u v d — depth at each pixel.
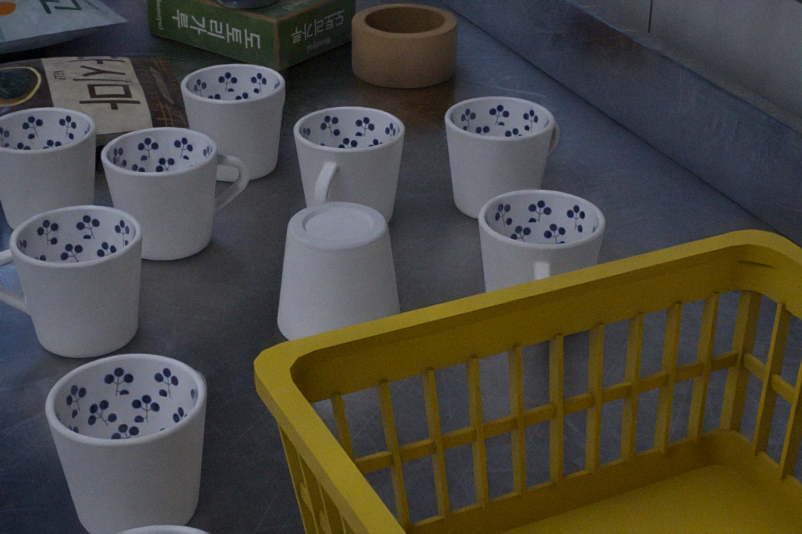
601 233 0.839
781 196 0.977
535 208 0.889
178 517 0.693
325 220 0.853
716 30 1.076
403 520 0.661
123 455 0.652
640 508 0.711
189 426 0.666
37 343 0.855
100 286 0.812
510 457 0.756
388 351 0.628
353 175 0.952
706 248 0.695
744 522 0.701
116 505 0.672
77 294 0.810
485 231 0.841
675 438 0.772
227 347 0.852
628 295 0.680
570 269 0.834
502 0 1.310
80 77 1.125
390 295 0.853
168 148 0.975
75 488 0.679
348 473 0.533
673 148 1.092
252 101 1.019
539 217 0.891
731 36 1.060
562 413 0.682
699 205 1.028
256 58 1.269
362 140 1.012
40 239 0.854
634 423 0.706
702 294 0.701
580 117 1.173
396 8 1.276
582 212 0.875
